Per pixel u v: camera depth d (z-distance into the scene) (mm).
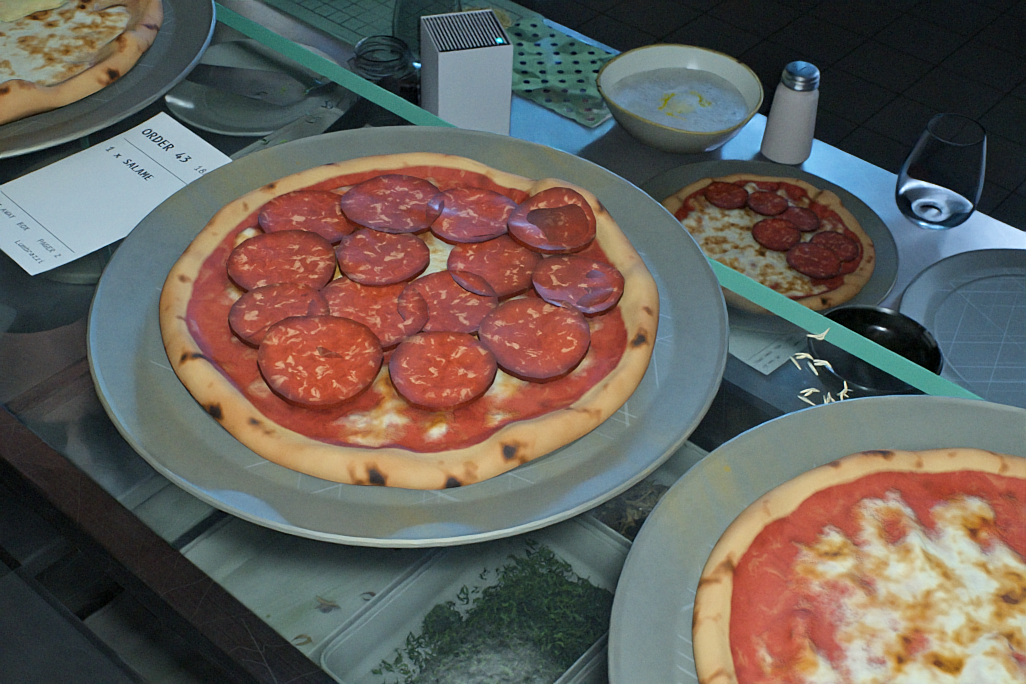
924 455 568
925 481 561
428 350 601
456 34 1320
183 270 637
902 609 510
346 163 712
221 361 599
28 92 738
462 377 589
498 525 537
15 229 680
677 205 1406
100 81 764
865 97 3385
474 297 631
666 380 610
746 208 1418
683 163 1498
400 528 535
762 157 1513
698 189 1438
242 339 603
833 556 528
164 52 809
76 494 553
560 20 3620
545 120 1553
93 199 703
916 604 512
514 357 600
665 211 697
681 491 554
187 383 583
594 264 651
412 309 623
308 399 576
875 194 1468
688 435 578
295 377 585
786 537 536
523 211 671
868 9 3735
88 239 678
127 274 646
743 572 518
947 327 1301
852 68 3490
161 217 680
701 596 507
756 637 500
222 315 623
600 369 604
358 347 600
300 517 537
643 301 628
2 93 734
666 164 1496
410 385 586
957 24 3690
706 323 636
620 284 638
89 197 704
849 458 558
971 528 543
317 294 627
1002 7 3775
